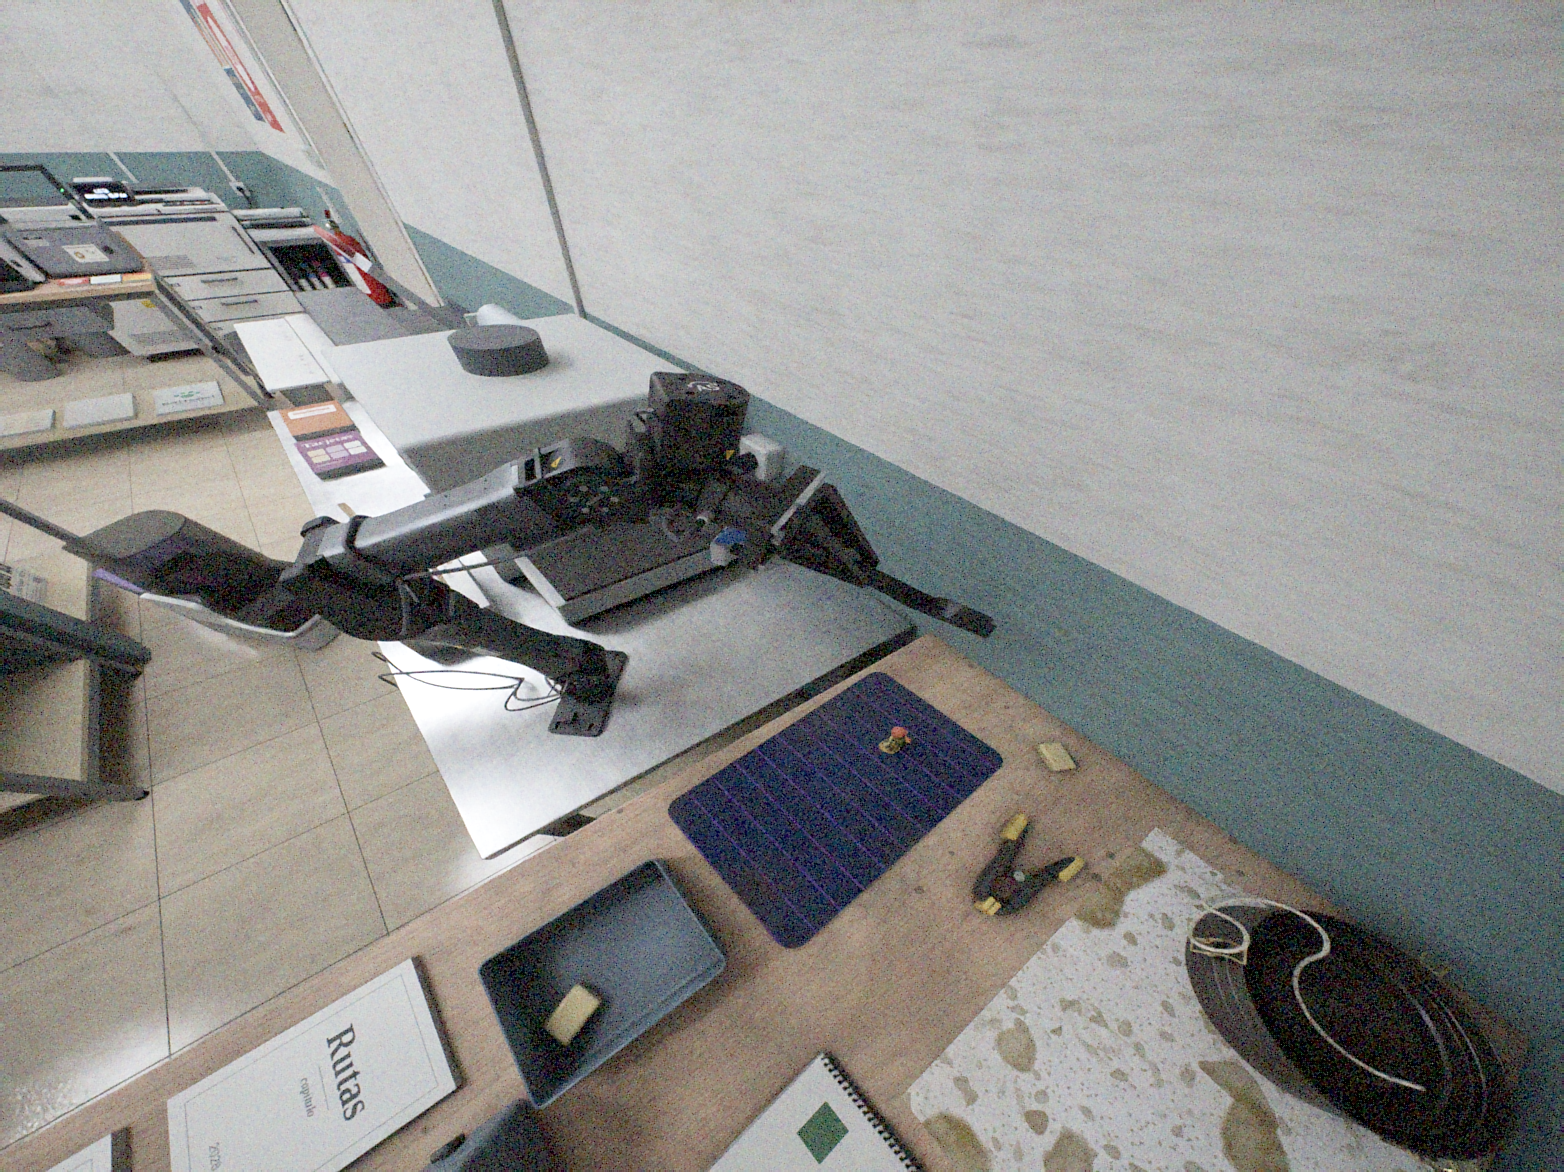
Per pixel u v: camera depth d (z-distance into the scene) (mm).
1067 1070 460
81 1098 982
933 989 500
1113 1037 478
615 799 1268
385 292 2686
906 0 371
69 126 2912
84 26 2704
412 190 1483
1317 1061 444
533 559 814
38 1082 996
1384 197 271
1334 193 282
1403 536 344
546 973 499
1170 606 500
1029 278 420
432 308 1024
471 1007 481
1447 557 334
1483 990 496
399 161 1415
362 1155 412
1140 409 416
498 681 746
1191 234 333
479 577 903
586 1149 418
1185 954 522
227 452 2691
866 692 747
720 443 327
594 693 651
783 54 460
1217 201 316
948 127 399
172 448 2704
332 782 1440
